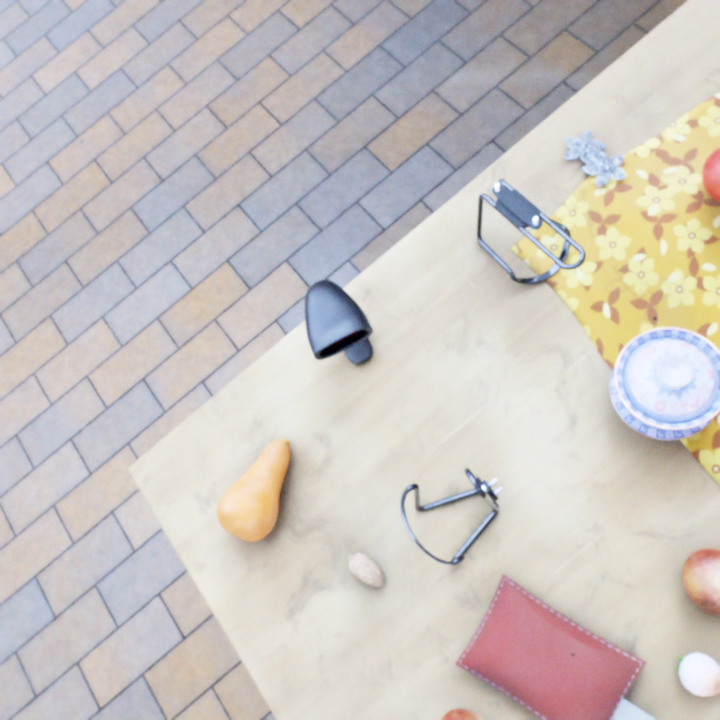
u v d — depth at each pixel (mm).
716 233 780
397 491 770
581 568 699
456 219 867
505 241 840
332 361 842
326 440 810
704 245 779
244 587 776
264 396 849
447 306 830
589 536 708
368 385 821
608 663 640
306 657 735
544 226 833
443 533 743
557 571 704
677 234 790
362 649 724
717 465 699
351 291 868
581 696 629
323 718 711
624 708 635
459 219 865
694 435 714
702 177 769
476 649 677
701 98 841
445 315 827
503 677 656
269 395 848
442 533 744
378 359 829
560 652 644
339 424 813
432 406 793
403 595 732
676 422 661
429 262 856
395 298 850
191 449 849
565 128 872
